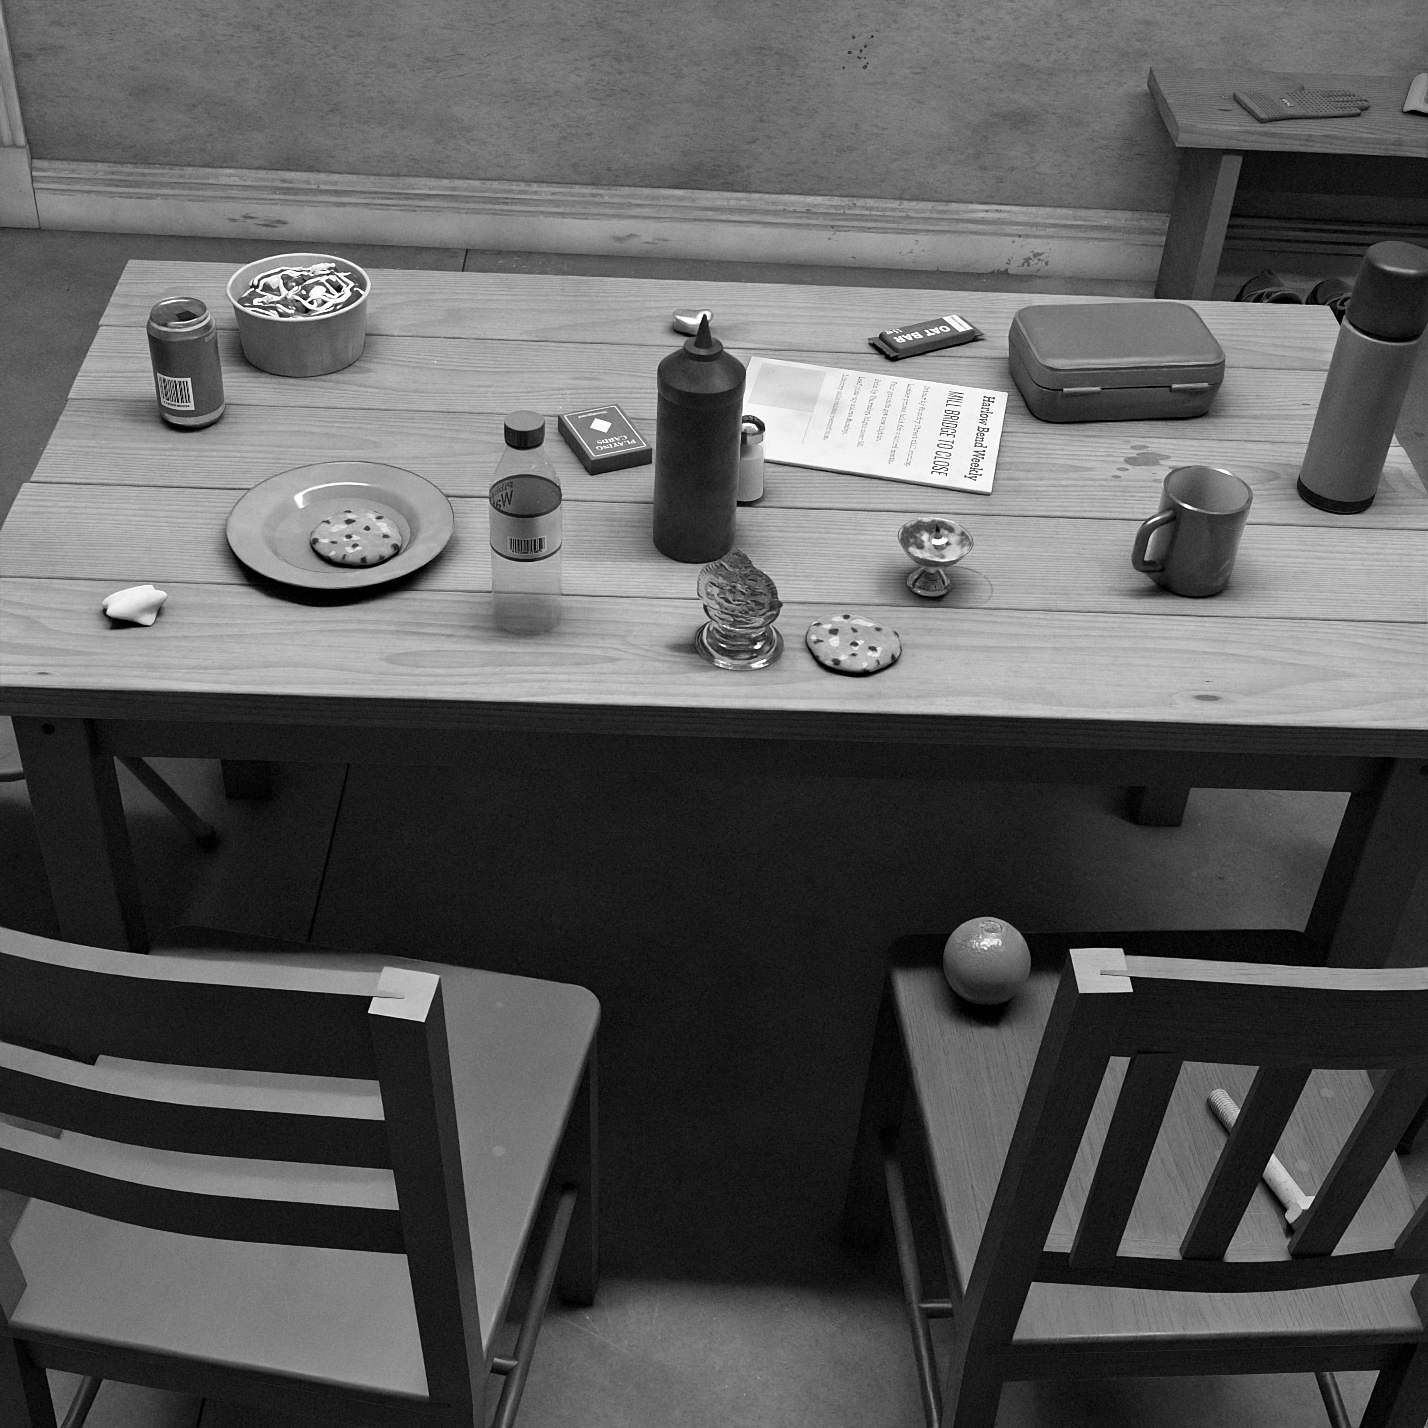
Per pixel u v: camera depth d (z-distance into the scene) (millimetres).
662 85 3750
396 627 1754
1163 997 1242
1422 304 1828
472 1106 1709
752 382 2103
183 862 2566
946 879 2608
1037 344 2061
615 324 2200
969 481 1972
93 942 1921
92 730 1775
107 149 3841
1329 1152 1714
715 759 1806
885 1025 1915
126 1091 1254
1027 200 3891
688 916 2533
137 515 1871
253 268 2117
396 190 3868
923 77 3735
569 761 1806
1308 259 3938
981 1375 1578
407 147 3833
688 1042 2370
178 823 2622
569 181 3875
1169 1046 1271
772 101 3768
